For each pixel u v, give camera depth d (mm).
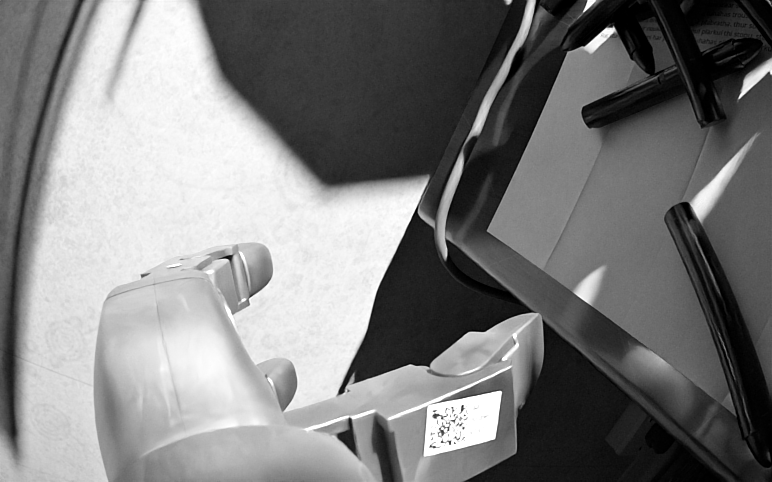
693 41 133
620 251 167
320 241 359
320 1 306
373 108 339
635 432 510
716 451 102
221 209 332
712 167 137
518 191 238
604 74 202
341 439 423
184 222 327
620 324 156
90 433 355
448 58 341
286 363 225
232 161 324
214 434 63
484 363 114
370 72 330
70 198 298
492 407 107
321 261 364
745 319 110
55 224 300
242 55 304
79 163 293
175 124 305
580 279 182
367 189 356
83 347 332
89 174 298
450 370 114
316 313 376
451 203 294
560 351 464
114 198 308
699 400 116
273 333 371
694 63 133
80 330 327
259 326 366
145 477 54
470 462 106
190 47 292
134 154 303
